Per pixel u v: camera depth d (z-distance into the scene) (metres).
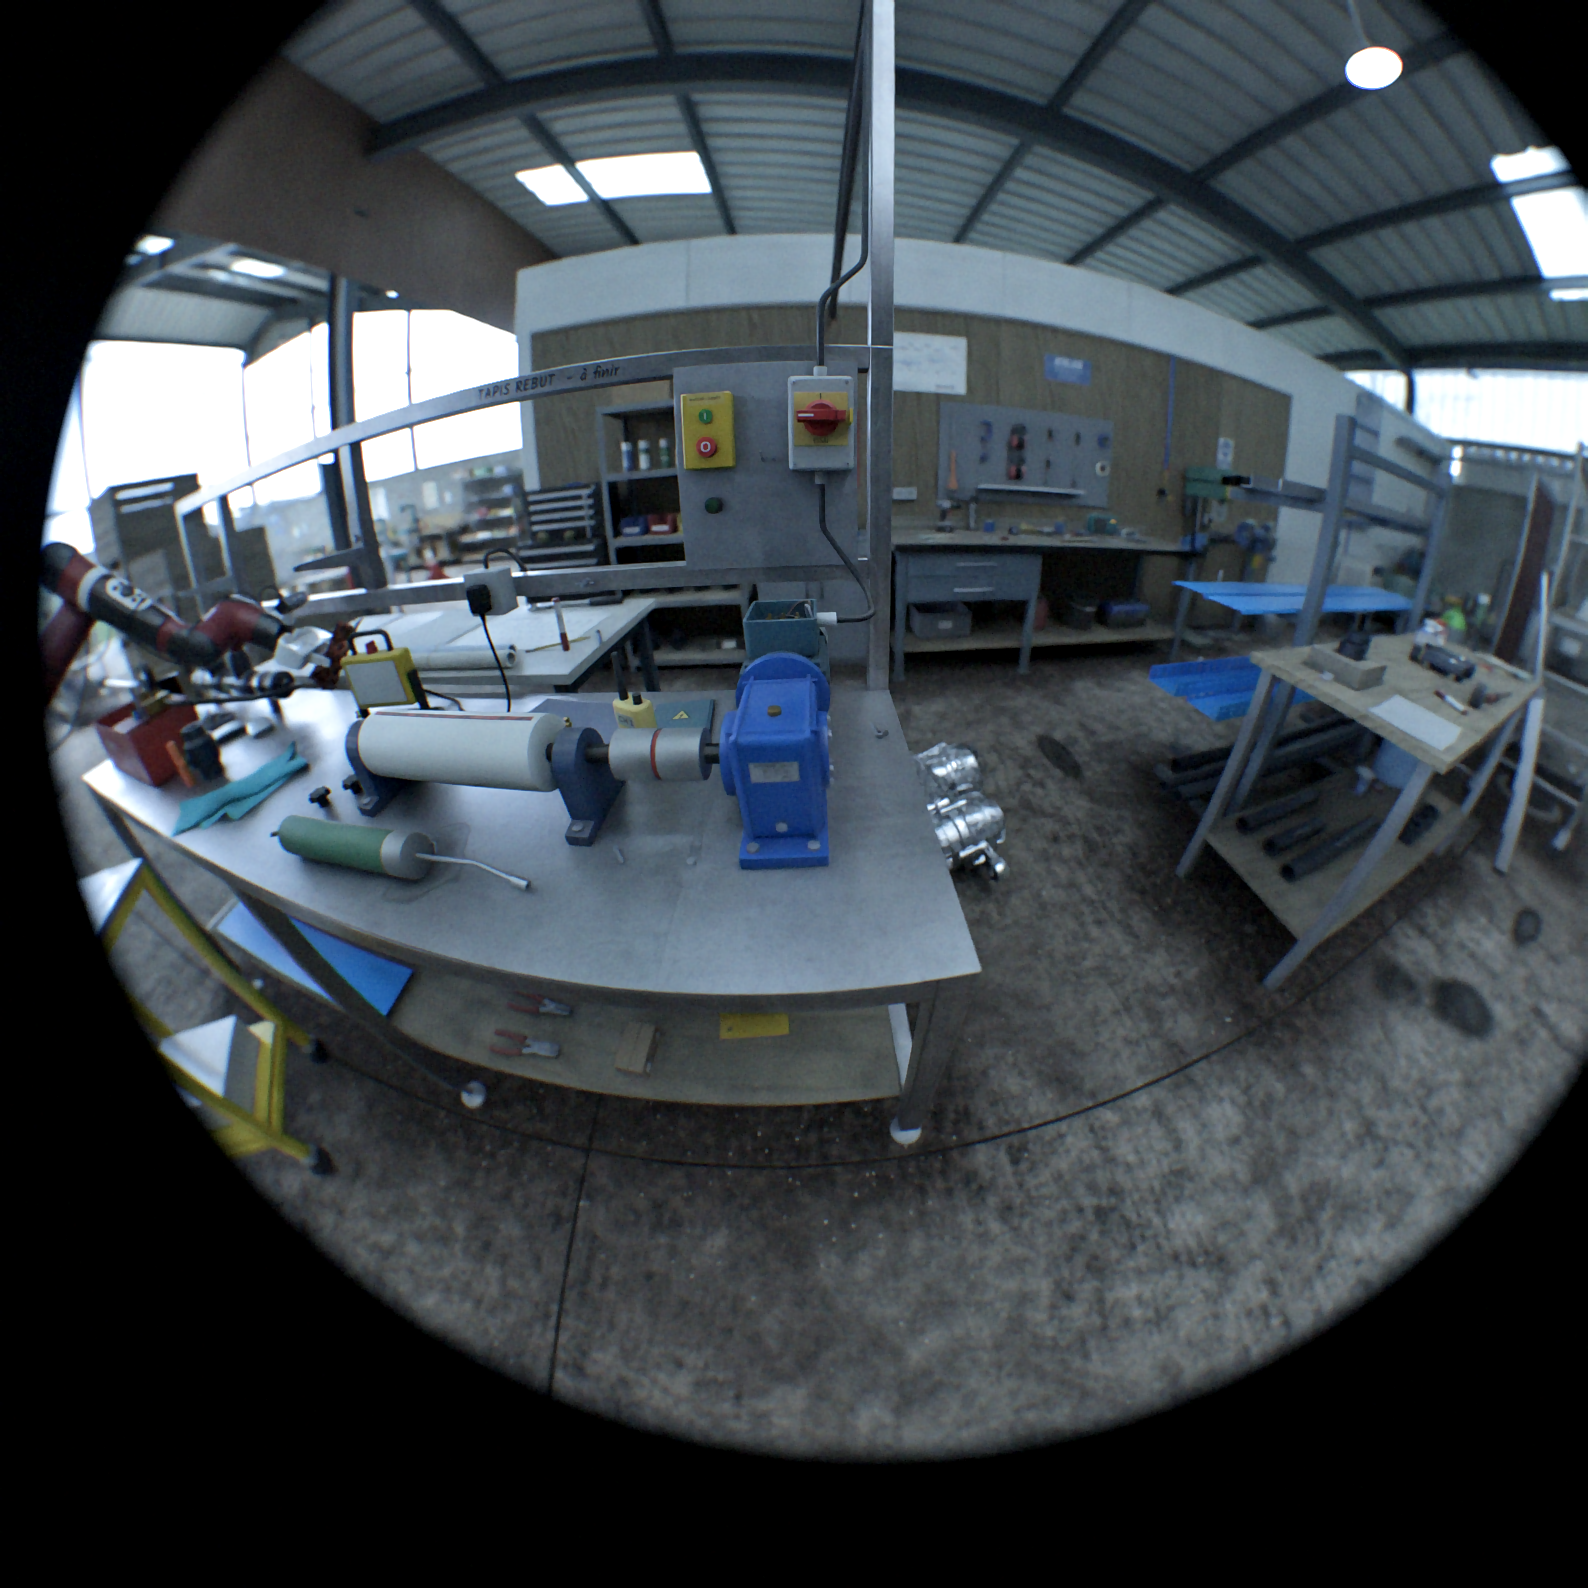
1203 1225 0.313
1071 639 2.950
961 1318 0.252
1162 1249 0.297
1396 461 3.591
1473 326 2.541
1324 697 0.776
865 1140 0.621
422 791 0.465
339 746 0.510
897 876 0.433
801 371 0.630
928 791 1.443
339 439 0.506
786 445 0.668
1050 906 1.231
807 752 0.415
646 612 1.306
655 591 2.933
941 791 1.454
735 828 0.493
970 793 1.456
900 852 0.466
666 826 0.486
